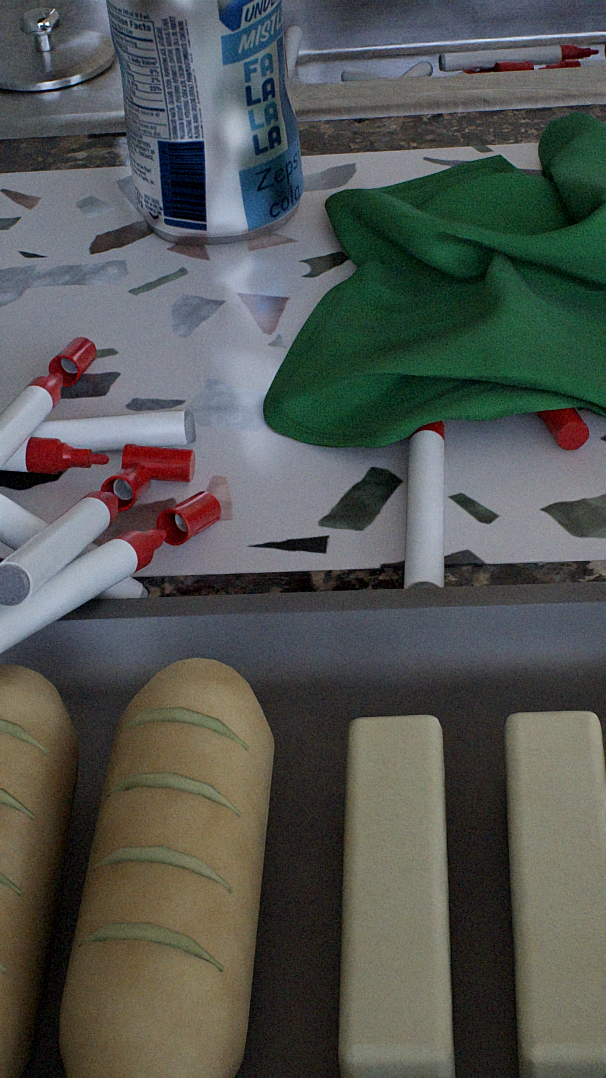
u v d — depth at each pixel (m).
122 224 0.780
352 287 0.710
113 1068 0.389
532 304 0.652
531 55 1.250
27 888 0.434
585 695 0.518
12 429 0.603
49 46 0.914
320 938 0.457
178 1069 0.390
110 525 0.570
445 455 0.624
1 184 0.821
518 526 0.589
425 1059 0.399
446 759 0.503
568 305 0.678
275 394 0.654
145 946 0.404
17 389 0.682
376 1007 0.409
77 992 0.403
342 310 0.704
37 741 0.468
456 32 1.326
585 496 0.598
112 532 0.605
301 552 0.588
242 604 0.535
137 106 0.729
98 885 0.427
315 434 0.637
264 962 0.452
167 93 0.719
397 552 0.583
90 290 0.737
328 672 0.533
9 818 0.445
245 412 0.656
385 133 0.831
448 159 0.802
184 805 0.439
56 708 0.484
